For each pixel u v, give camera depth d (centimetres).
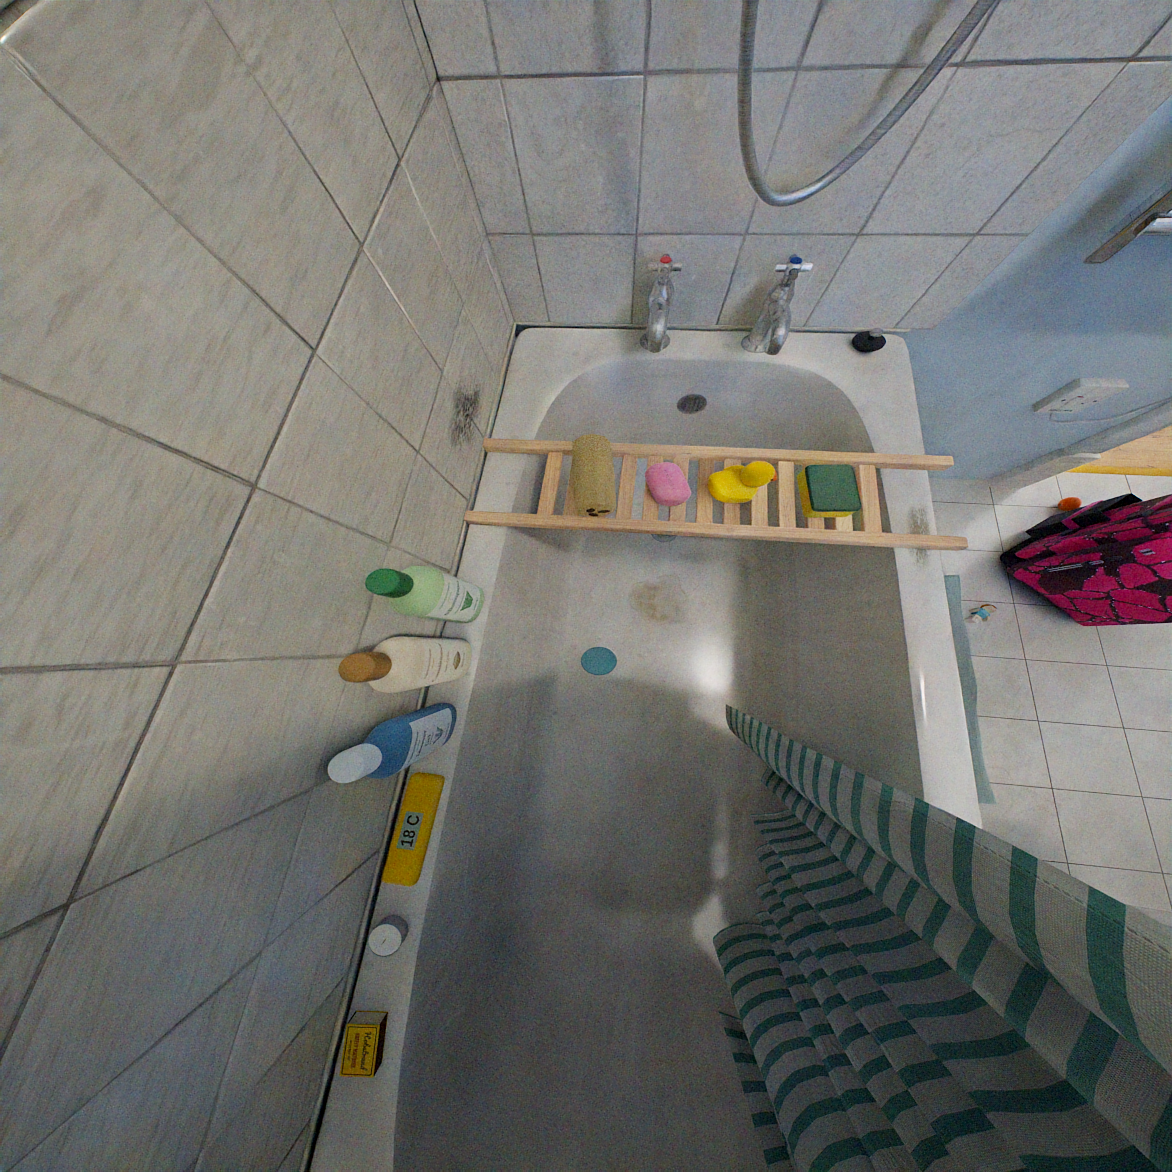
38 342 15.5
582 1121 49.9
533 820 80.2
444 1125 43.5
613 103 40.1
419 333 41.0
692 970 69.0
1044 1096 24.7
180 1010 24.0
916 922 31.6
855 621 59.5
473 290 52.3
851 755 56.7
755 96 38.8
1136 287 55.3
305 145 25.8
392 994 40.7
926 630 49.5
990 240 50.2
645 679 89.4
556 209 50.4
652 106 40.1
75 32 15.5
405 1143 38.6
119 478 18.3
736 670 89.1
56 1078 18.5
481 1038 53.1
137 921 21.1
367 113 30.8
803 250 53.1
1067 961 17.6
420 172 38.2
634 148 43.6
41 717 16.7
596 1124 49.7
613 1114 50.8
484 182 48.0
